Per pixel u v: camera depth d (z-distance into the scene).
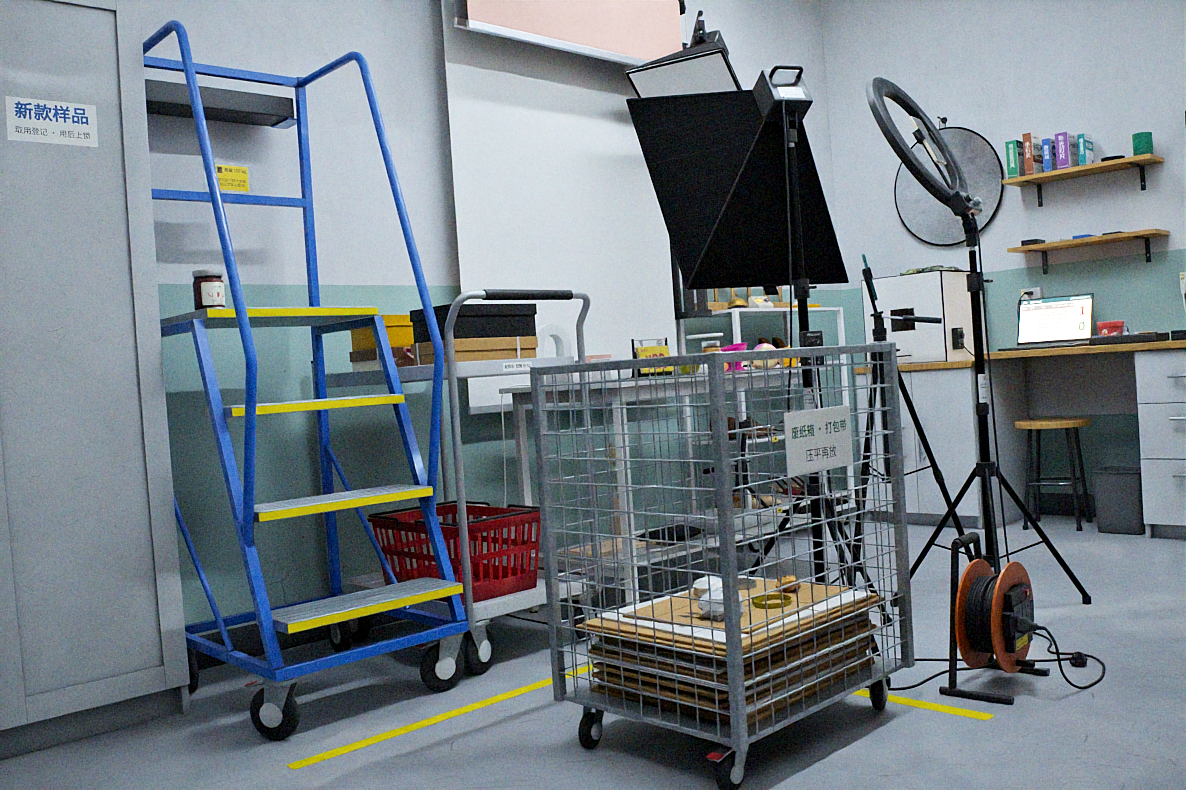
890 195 5.008
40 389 2.280
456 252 3.592
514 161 3.676
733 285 2.776
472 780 1.974
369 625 3.092
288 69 3.167
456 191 3.495
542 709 2.376
